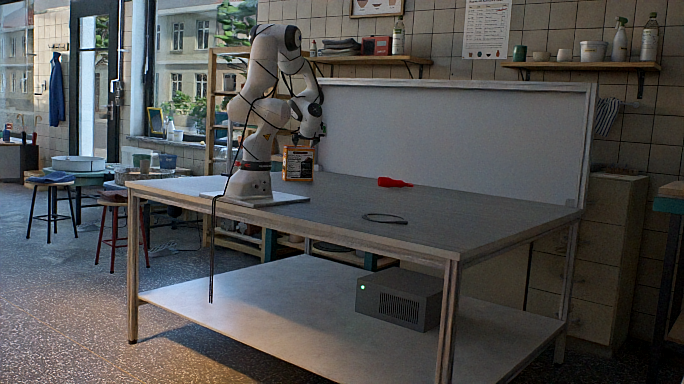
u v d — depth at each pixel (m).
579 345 2.889
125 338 2.690
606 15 3.059
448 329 1.612
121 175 4.320
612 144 3.086
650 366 2.420
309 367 1.999
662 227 2.960
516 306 3.011
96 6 6.142
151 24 5.892
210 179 2.783
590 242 2.758
